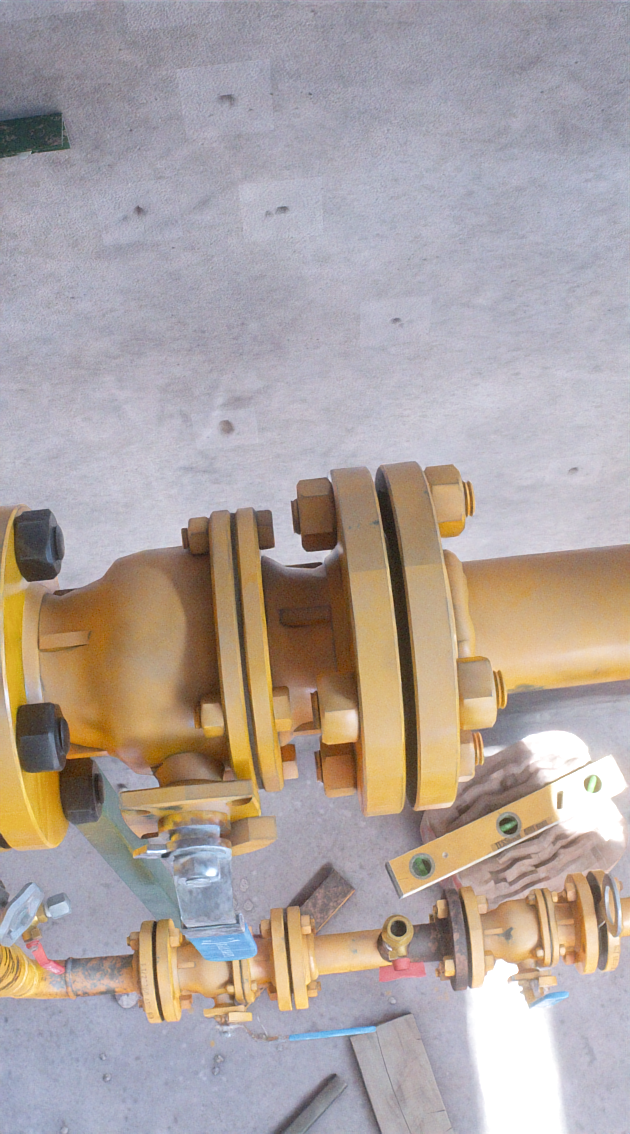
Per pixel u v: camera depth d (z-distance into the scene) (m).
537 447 1.347
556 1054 2.022
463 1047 2.034
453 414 1.268
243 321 1.090
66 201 0.926
